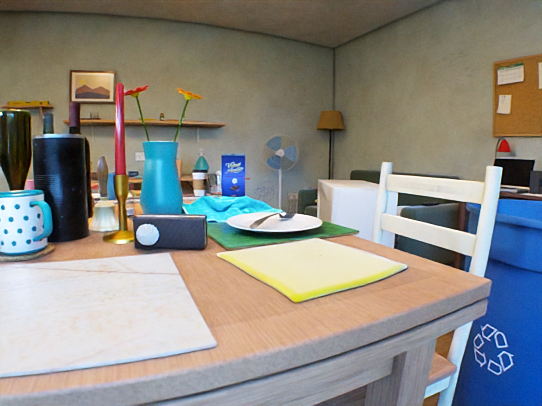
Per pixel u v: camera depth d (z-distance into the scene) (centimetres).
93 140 299.9
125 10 280.5
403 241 216.1
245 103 363.5
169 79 323.5
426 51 274.8
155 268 41.6
